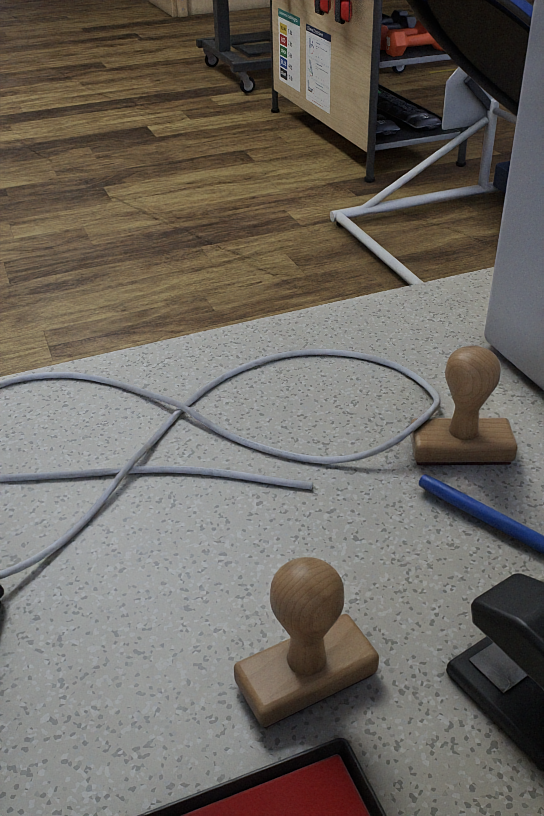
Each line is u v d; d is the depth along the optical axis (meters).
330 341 0.609
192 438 0.519
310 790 0.317
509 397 0.548
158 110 3.580
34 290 2.250
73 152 3.160
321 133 3.280
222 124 3.399
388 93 3.304
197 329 2.063
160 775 0.337
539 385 0.544
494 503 0.465
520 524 0.437
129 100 3.717
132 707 0.364
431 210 2.638
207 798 0.317
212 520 0.459
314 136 3.251
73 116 3.540
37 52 4.536
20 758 0.344
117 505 0.470
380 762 0.340
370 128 2.731
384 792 0.330
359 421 0.530
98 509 0.464
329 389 0.559
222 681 0.374
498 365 0.456
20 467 0.499
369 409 0.540
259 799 0.314
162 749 0.347
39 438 0.522
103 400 0.554
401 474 0.487
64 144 3.240
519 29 1.751
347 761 0.333
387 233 2.501
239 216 2.626
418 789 0.330
